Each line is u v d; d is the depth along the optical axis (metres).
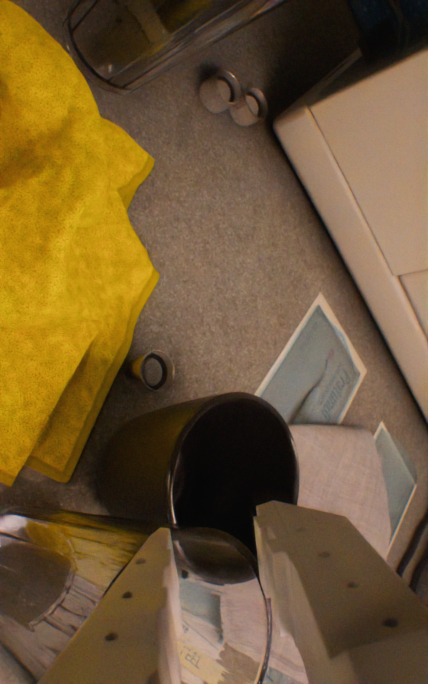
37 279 0.239
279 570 0.095
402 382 0.527
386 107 0.351
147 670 0.071
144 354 0.303
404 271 0.429
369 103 0.355
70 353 0.276
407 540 0.509
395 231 0.409
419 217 0.391
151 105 0.345
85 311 0.266
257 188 0.407
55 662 0.074
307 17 0.477
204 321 0.359
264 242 0.407
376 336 0.501
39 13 0.295
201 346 0.355
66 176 0.241
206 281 0.363
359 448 0.426
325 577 0.085
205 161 0.373
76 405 0.287
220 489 0.306
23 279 0.241
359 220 0.420
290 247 0.427
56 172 0.242
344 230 0.434
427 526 0.538
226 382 0.367
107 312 0.301
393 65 0.332
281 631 0.098
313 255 0.447
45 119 0.253
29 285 0.241
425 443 0.548
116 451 0.271
